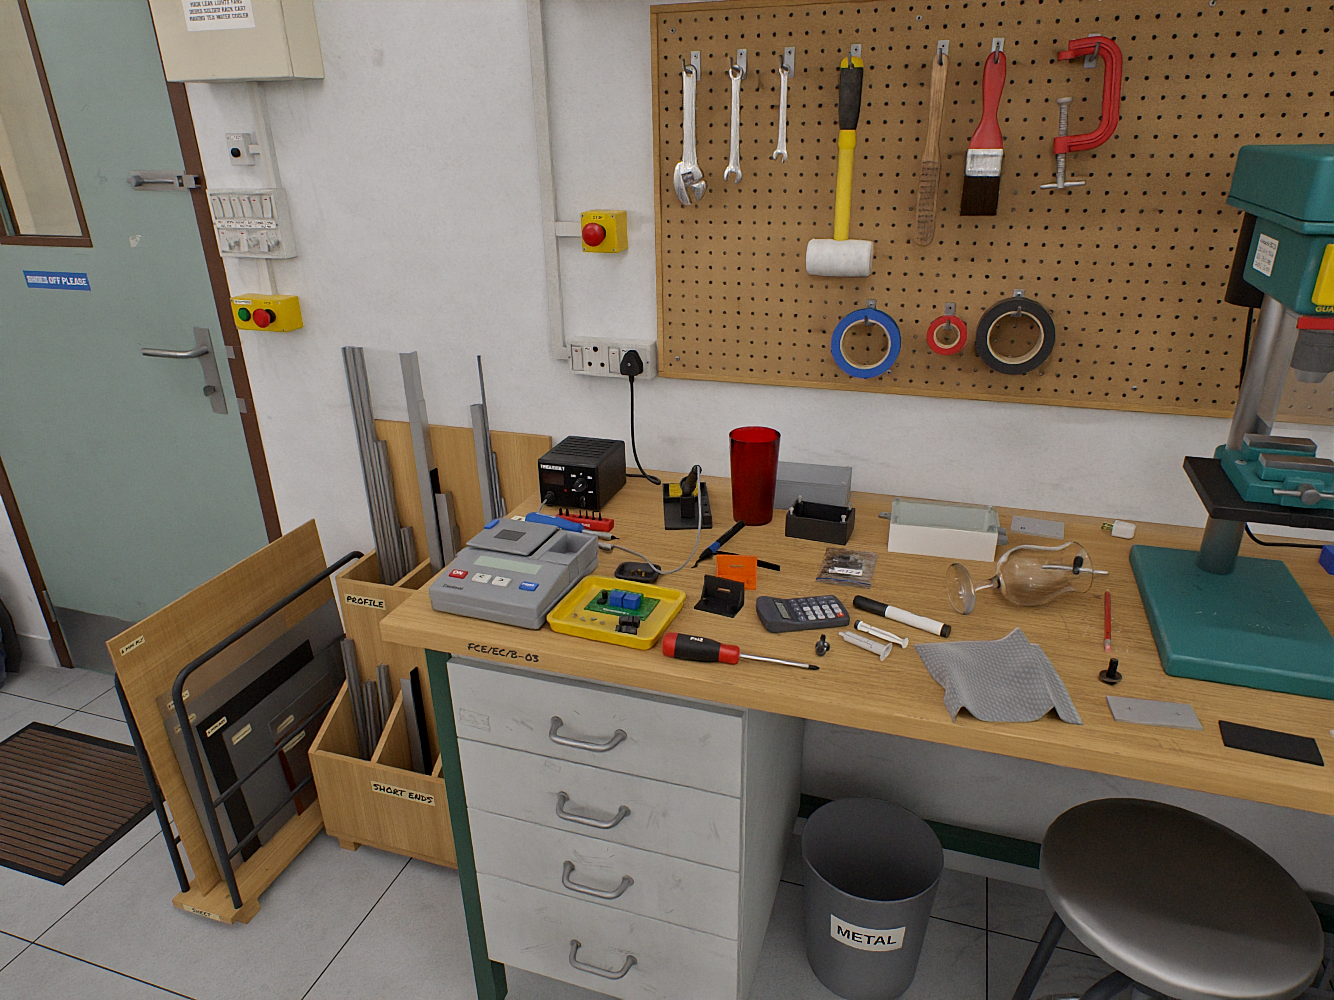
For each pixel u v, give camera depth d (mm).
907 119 1345
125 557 2358
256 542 2177
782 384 1568
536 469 1792
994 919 1756
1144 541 1396
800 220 1452
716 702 1149
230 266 1874
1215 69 1202
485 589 1203
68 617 2541
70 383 2167
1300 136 1213
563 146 1545
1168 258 1307
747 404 1624
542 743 1253
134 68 1762
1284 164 968
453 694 1272
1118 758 938
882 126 1359
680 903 1291
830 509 1458
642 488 1634
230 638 1653
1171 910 1056
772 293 1514
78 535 2385
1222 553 1218
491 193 1622
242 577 1834
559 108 1521
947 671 1040
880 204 1404
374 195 1700
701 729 1151
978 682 1054
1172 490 1446
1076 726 979
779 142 1377
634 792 1233
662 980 1371
